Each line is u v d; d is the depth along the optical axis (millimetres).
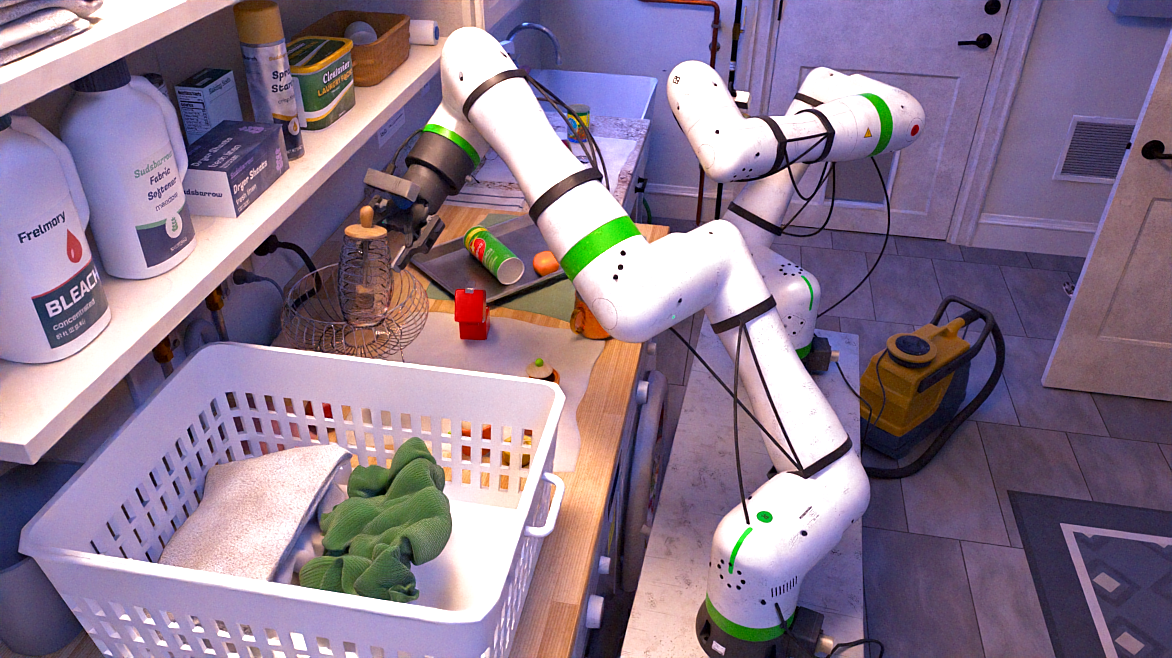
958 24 3761
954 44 3806
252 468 1300
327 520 1221
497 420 1328
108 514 1162
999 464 2995
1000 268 4100
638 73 4117
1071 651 2377
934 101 3958
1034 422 3181
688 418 1836
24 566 1077
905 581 2574
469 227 2214
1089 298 3114
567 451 1532
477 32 1315
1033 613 2488
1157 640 2411
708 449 1758
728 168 1536
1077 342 3214
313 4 1965
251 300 1845
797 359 1376
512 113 1288
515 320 1868
